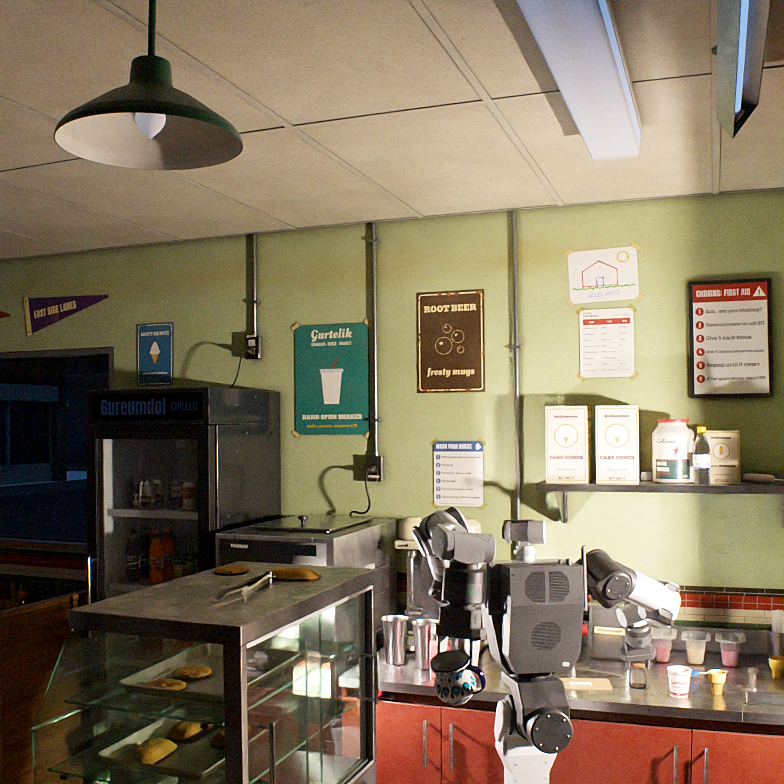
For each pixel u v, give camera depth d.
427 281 3.824
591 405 3.572
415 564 3.610
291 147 2.839
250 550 3.315
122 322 4.382
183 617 1.520
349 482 3.942
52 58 2.092
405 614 3.813
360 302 3.933
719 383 3.382
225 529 3.584
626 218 3.530
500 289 3.710
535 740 2.210
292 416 4.044
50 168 3.010
